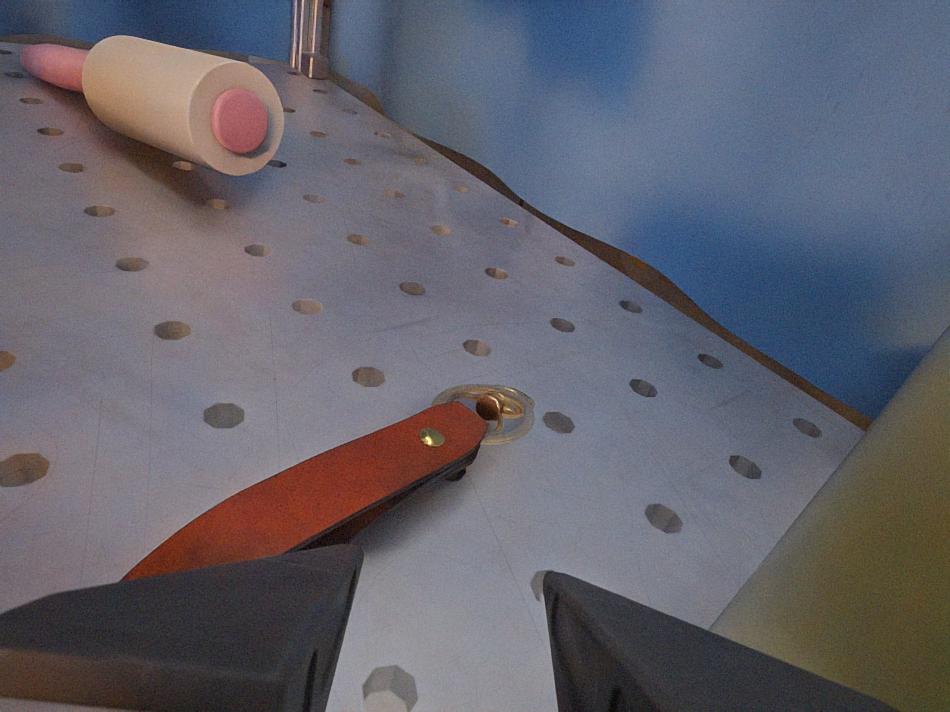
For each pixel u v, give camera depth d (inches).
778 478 9.17
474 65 17.26
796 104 11.23
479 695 5.62
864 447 4.65
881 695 4.08
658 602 6.89
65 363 7.87
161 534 6.23
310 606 2.69
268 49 22.43
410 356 9.62
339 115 18.99
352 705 5.32
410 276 11.71
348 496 5.98
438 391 9.07
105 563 5.87
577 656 3.38
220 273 10.35
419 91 18.54
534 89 15.67
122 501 6.44
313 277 10.90
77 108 14.78
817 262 11.21
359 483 6.17
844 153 10.53
